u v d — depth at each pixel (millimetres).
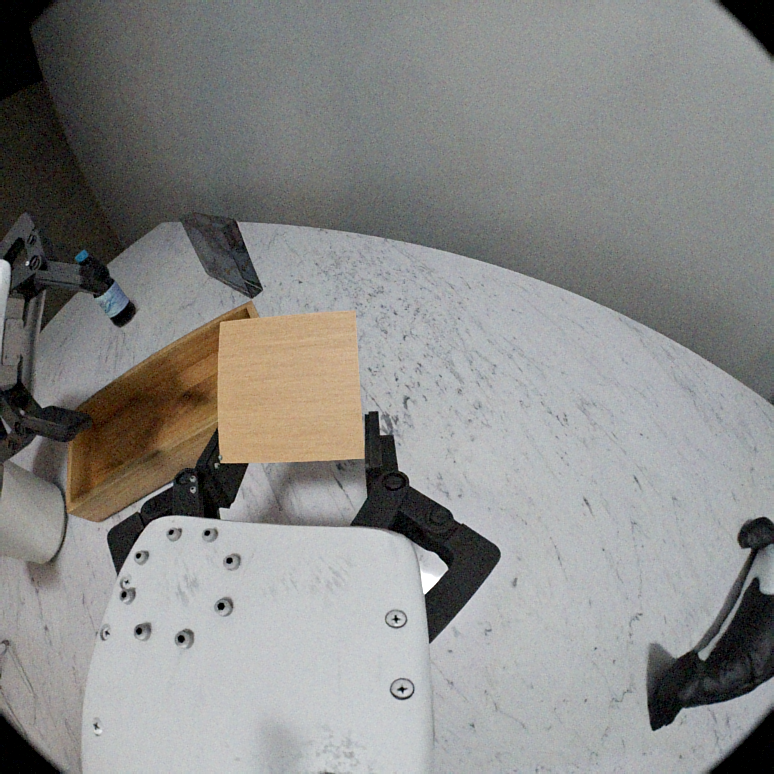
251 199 705
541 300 379
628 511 206
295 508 234
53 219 1341
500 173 428
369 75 346
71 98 375
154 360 280
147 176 729
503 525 217
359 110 415
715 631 100
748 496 172
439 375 309
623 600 159
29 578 140
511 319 356
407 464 255
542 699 121
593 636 146
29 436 89
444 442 265
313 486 246
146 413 281
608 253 437
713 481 200
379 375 312
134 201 881
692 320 411
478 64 273
